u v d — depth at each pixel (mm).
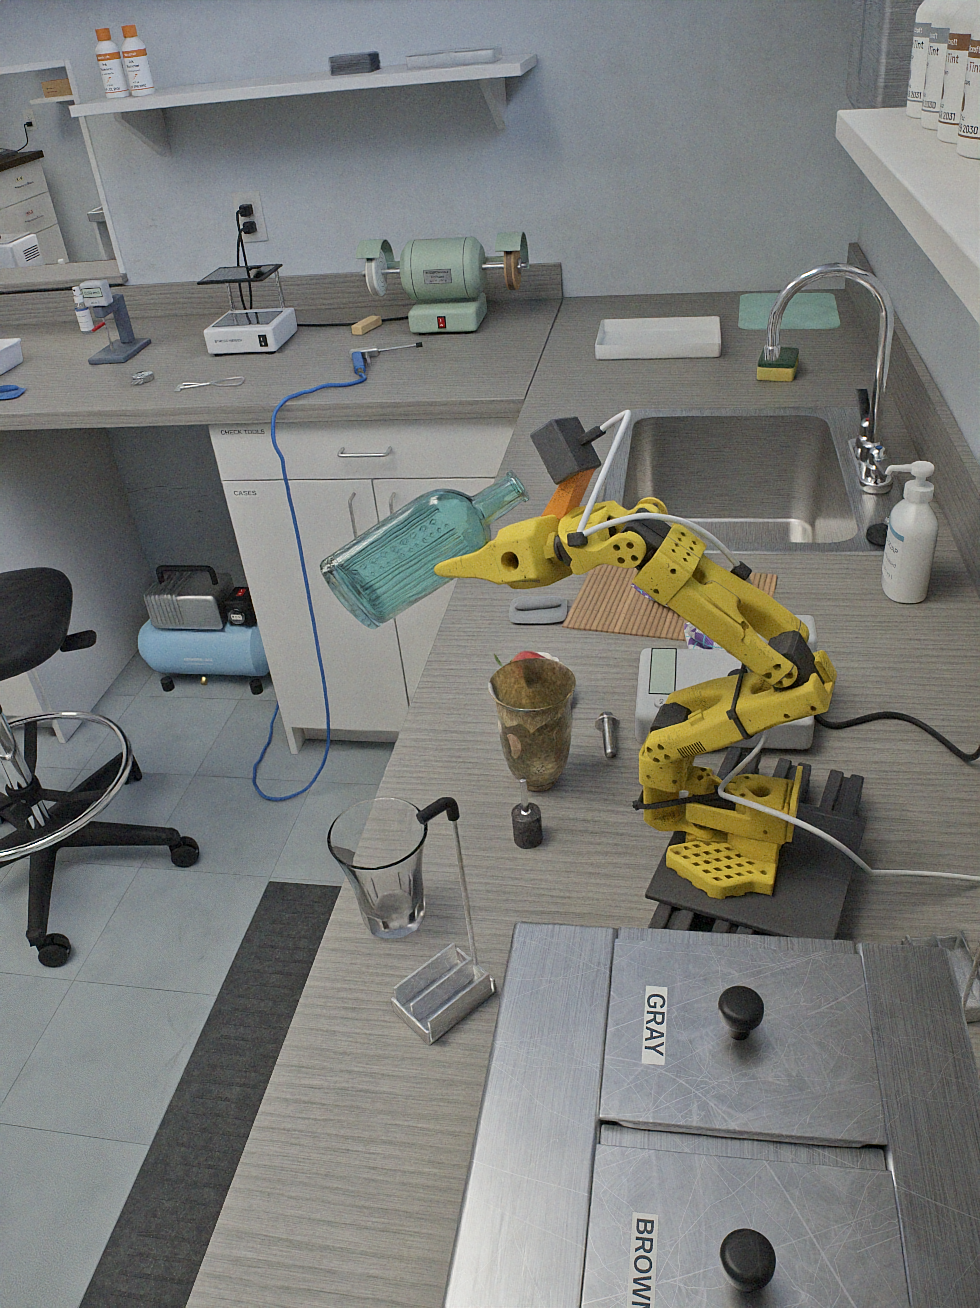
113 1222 1563
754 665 698
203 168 2319
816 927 766
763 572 1268
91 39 2192
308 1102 720
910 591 1170
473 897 868
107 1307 1451
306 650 2278
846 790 895
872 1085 511
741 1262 422
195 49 2173
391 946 831
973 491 1207
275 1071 743
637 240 2261
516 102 2138
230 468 2041
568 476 727
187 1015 1882
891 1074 524
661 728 776
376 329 2267
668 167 2164
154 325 2466
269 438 1989
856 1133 491
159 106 2027
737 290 2288
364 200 2305
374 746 2496
